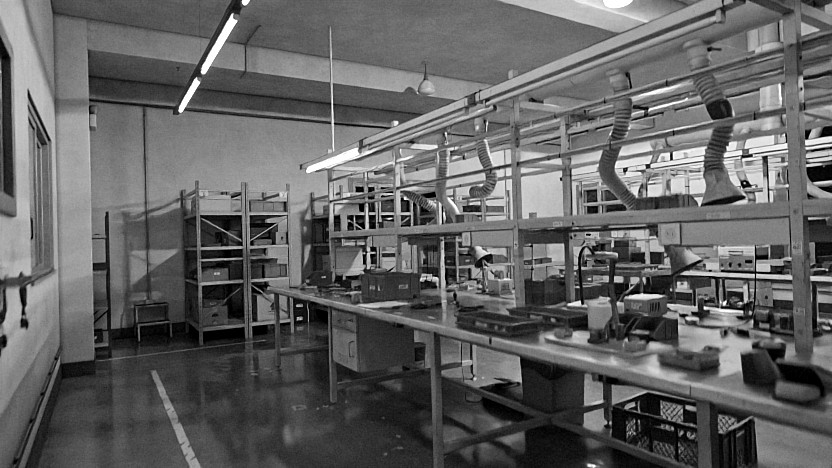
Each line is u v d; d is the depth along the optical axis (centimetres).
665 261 655.6
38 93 360.1
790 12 177.2
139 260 717.6
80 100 509.2
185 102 526.3
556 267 696.5
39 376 330.3
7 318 221.9
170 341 672.5
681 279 553.1
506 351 218.4
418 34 577.8
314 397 412.7
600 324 227.7
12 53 238.9
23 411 260.8
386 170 538.9
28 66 309.6
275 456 300.9
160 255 731.1
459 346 590.1
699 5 175.5
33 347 304.3
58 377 456.2
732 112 215.3
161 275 731.1
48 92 435.9
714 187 217.7
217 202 664.0
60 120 500.5
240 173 789.8
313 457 298.0
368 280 378.4
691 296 916.4
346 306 343.6
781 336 203.9
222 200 667.3
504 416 356.7
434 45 612.2
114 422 367.4
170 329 696.4
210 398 418.1
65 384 474.2
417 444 312.5
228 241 671.7
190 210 752.5
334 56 639.0
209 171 767.1
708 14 175.1
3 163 234.1
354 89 676.1
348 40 589.3
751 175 829.7
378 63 669.0
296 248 831.5
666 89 281.7
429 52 634.7
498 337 217.8
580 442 308.4
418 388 429.3
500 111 331.0
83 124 510.0
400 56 645.7
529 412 318.9
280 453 305.0
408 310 308.0
